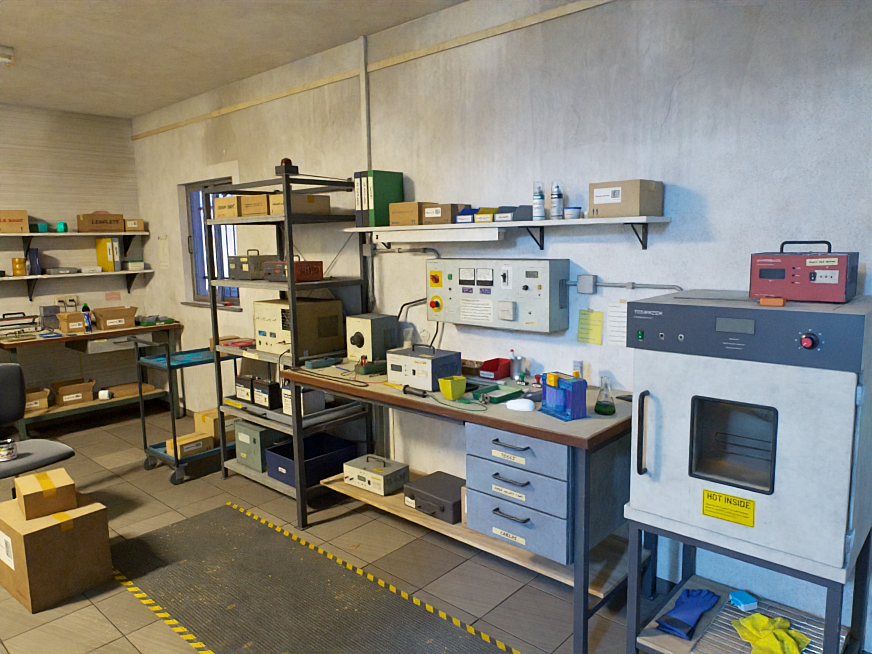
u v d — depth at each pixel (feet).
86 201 18.007
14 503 9.580
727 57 7.507
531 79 9.351
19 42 11.547
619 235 8.698
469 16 9.979
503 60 9.644
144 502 12.384
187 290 17.742
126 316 17.022
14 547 8.819
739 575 8.128
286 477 12.087
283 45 12.035
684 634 7.012
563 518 7.205
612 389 8.960
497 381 9.401
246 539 10.733
